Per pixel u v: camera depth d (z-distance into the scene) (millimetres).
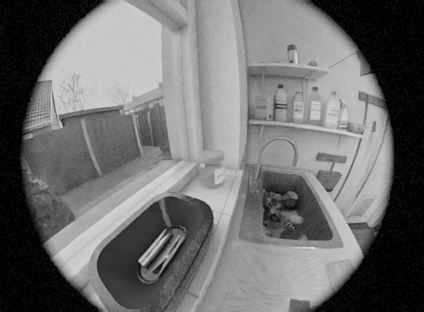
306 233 419
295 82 546
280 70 487
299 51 424
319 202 411
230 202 228
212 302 150
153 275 87
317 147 635
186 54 235
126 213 159
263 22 416
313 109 473
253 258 266
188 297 68
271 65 448
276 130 751
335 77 369
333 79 385
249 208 491
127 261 88
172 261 106
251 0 329
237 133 324
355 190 510
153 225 147
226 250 311
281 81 590
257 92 701
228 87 279
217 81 283
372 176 426
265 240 320
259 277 200
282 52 486
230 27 190
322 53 341
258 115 665
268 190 865
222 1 145
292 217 550
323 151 617
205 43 240
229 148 354
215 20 190
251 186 655
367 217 486
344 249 149
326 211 342
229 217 190
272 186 838
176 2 116
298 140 696
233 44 215
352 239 157
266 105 582
